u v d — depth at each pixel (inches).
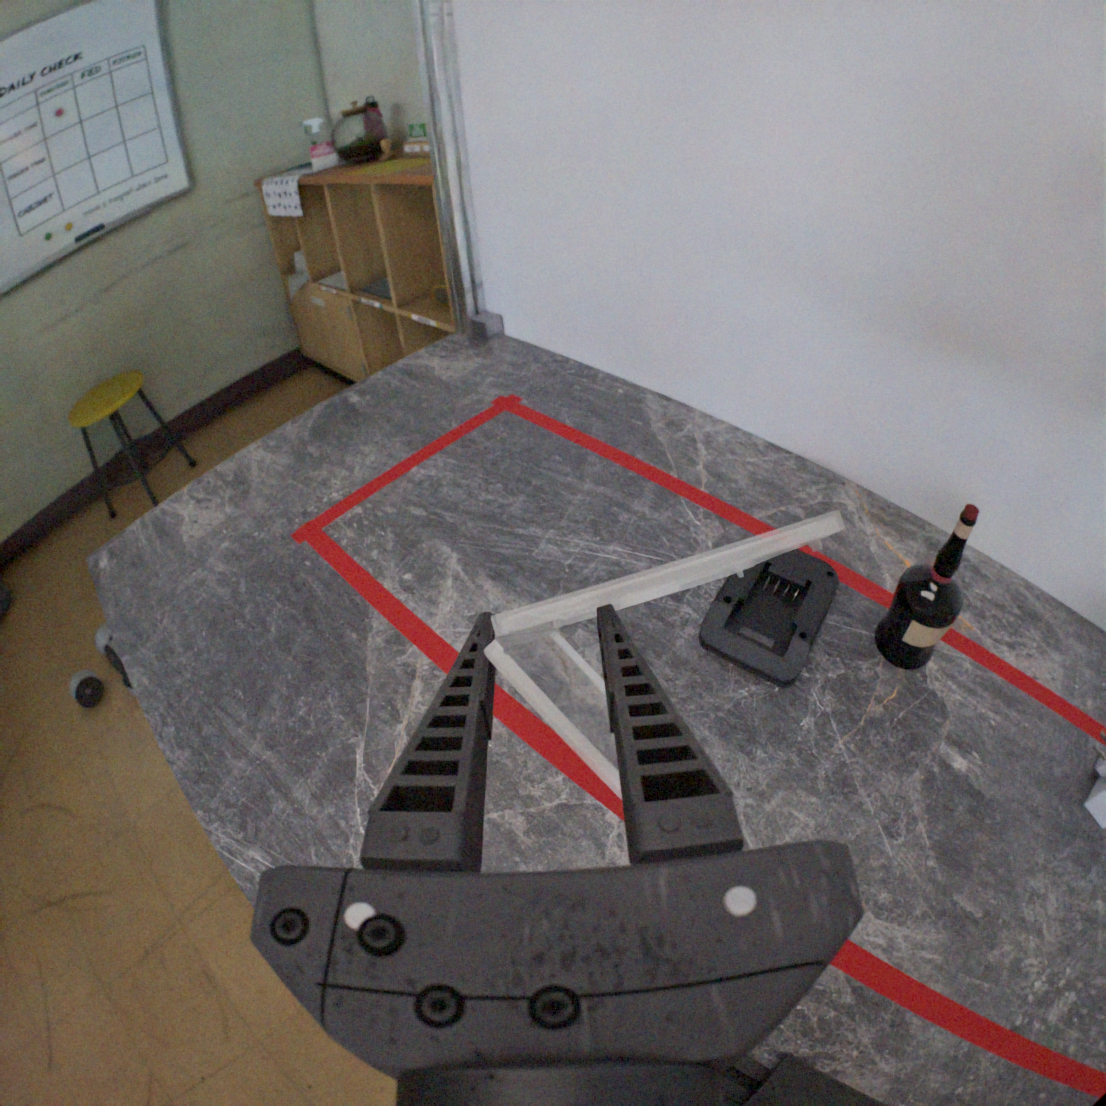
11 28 26.91
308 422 30.64
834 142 16.07
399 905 3.47
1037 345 14.82
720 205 21.17
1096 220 10.47
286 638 20.37
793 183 18.33
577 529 23.43
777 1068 8.82
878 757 15.63
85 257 58.56
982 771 14.55
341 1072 27.78
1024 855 12.17
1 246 46.45
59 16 31.59
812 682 17.82
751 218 20.60
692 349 26.98
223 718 17.97
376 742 17.37
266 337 89.81
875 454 22.88
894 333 19.16
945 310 17.01
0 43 27.05
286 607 21.42
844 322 20.52
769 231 20.42
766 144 17.97
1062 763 13.92
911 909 12.07
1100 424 14.12
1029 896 11.17
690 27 16.25
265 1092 25.56
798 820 14.66
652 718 5.44
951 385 18.48
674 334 27.19
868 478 23.81
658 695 5.74
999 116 10.96
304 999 2.83
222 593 22.09
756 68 15.95
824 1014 10.51
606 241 26.46
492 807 15.78
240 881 13.93
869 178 16.07
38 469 66.87
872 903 12.49
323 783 16.36
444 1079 2.26
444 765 5.16
